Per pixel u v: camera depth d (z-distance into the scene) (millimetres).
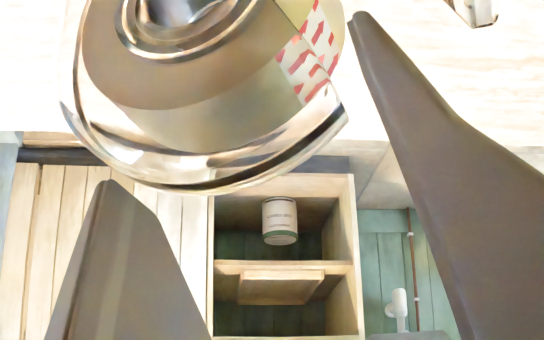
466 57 203
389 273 2525
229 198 2226
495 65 207
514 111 237
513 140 261
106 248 83
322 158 2155
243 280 1973
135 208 93
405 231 2613
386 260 2551
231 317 2384
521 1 174
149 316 83
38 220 1888
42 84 215
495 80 216
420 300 2479
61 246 1857
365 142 2078
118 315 78
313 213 2378
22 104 227
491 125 248
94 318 74
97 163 2068
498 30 189
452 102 231
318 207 2322
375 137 257
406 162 52
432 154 50
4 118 236
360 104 232
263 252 2522
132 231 90
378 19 186
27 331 1718
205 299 1829
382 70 62
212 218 1974
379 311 2445
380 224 2618
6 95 220
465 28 189
